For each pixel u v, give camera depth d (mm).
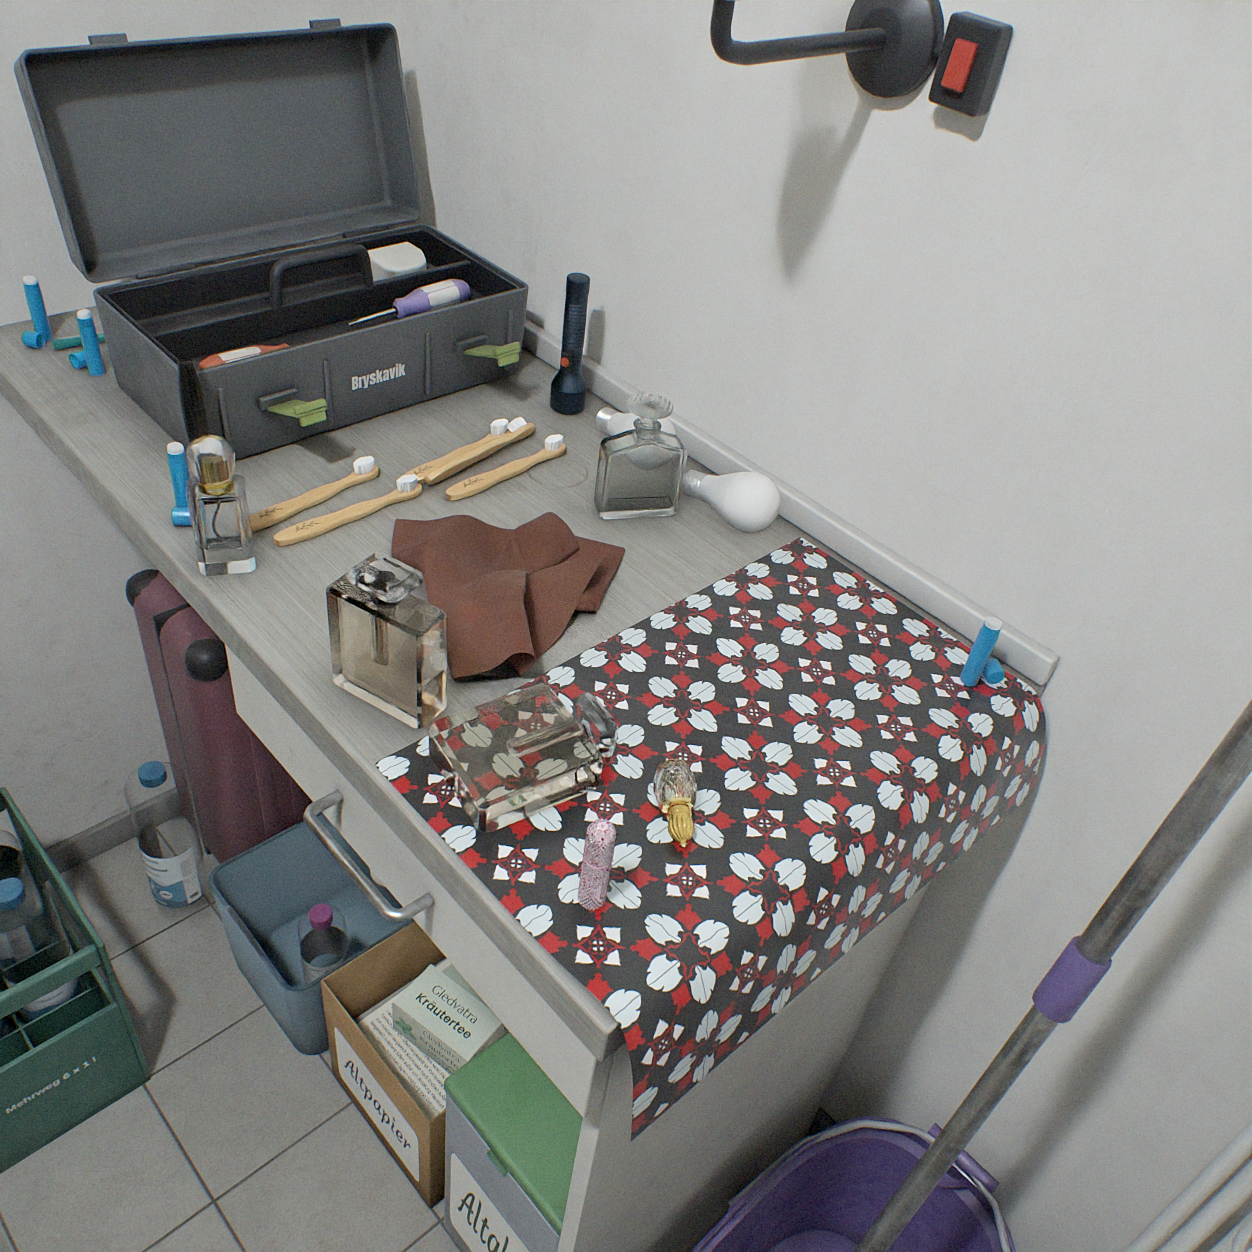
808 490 1087
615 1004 673
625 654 921
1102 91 747
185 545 964
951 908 1167
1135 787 941
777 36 915
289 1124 1463
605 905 730
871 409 992
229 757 1481
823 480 1067
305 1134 1455
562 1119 1126
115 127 1093
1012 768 936
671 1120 947
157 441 1079
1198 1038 994
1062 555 906
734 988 732
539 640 921
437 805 777
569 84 1113
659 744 848
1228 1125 1007
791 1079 1229
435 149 1319
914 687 933
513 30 1143
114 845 1752
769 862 768
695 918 726
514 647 855
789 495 1087
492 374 1238
